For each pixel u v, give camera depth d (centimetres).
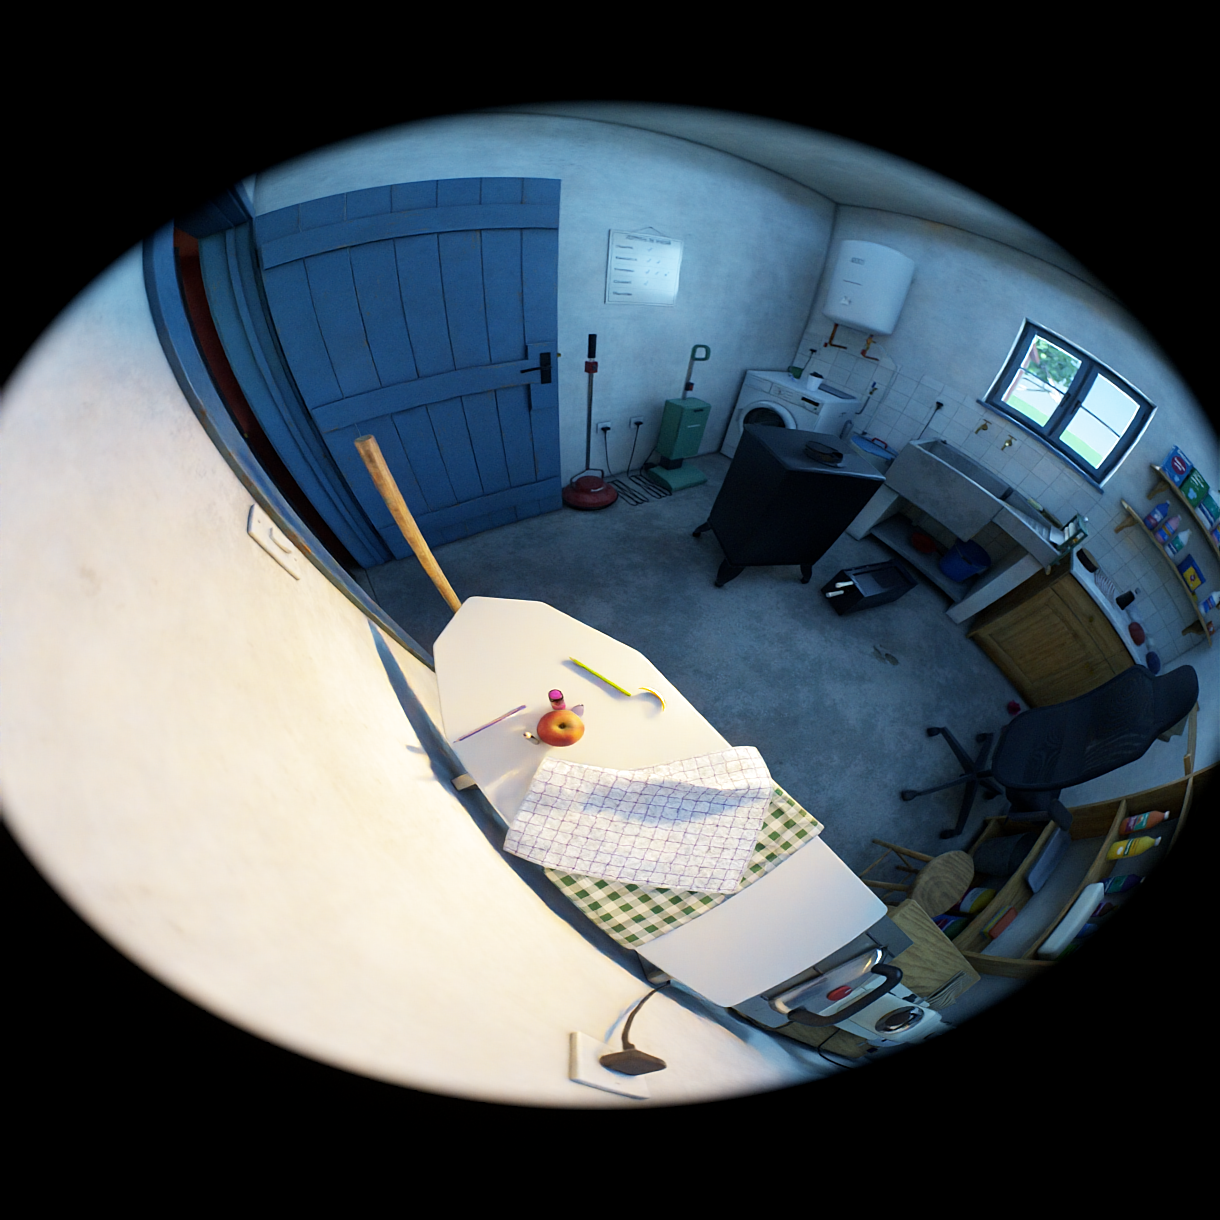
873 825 103.4
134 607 11.2
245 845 9.4
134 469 12.2
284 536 42.6
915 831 98.2
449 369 104.6
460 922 17.9
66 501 5.9
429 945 12.4
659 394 184.5
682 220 72.3
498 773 46.4
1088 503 86.0
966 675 146.3
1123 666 65.3
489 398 124.5
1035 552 103.8
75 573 6.8
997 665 149.2
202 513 22.0
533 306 91.8
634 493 220.1
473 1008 7.3
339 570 60.3
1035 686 121.9
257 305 45.0
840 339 154.9
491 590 170.9
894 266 67.1
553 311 96.8
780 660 152.6
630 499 216.0
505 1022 6.7
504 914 24.2
